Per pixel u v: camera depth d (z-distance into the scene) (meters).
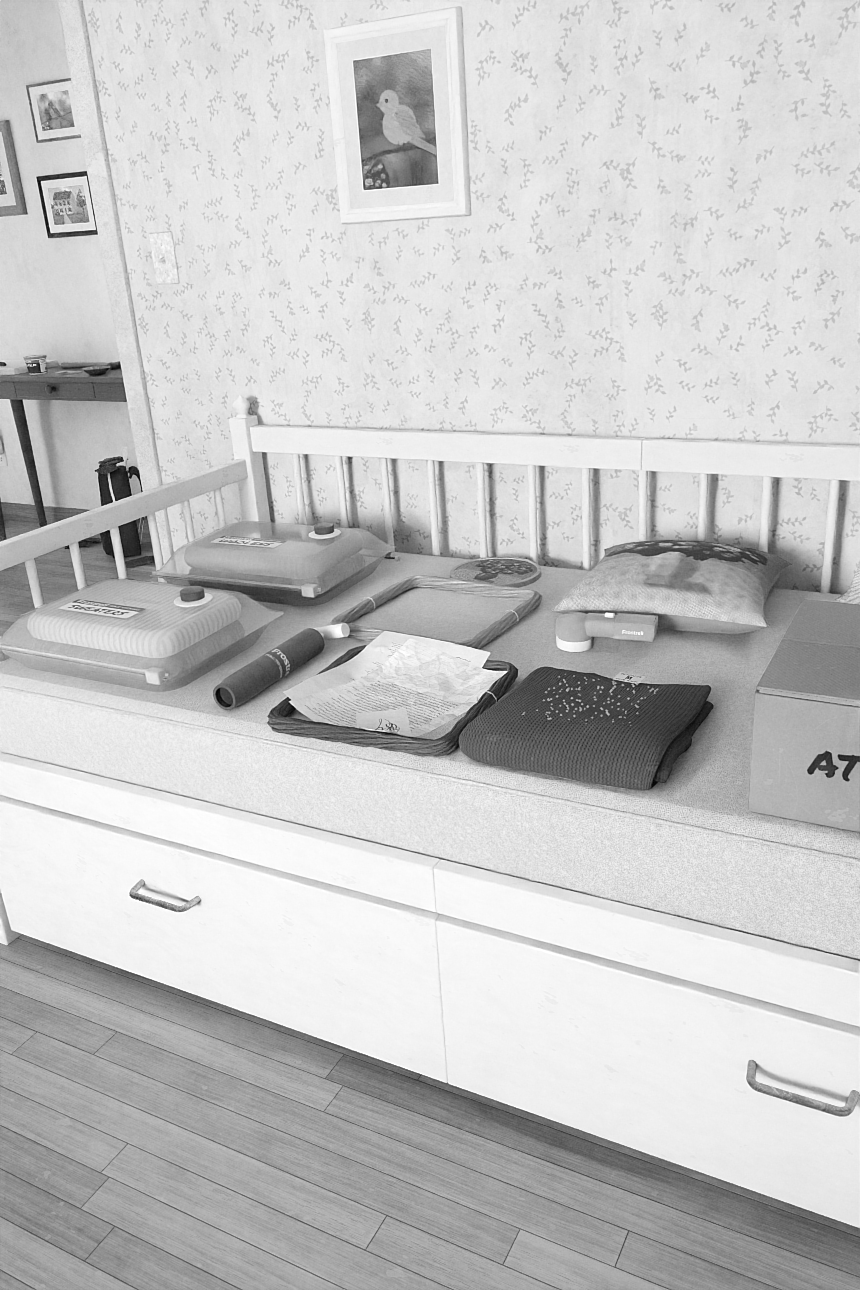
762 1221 1.364
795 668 1.230
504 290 2.106
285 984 1.663
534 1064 1.468
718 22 1.760
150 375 2.613
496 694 1.570
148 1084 1.654
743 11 1.737
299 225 2.266
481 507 2.253
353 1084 1.627
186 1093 1.631
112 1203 1.453
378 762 1.451
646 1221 1.375
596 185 1.948
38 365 4.301
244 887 1.621
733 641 1.750
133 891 1.707
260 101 2.201
